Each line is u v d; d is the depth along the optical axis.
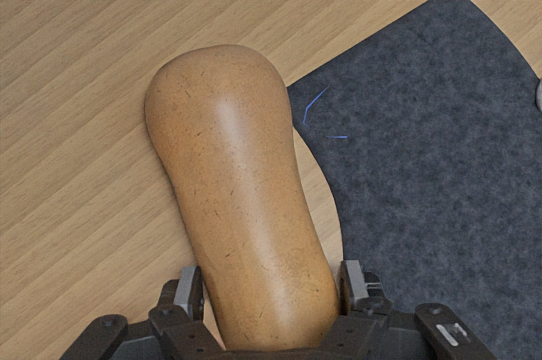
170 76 0.293
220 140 0.286
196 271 0.292
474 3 0.349
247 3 0.356
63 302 0.329
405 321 0.255
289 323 0.276
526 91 0.337
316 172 0.335
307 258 0.285
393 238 0.325
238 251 0.281
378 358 0.241
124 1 0.360
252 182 0.284
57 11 0.361
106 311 0.327
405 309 0.318
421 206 0.328
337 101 0.341
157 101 0.295
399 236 0.326
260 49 0.350
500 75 0.339
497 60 0.341
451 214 0.326
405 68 0.343
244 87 0.288
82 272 0.331
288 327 0.275
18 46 0.358
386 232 0.326
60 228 0.337
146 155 0.342
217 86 0.286
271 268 0.279
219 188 0.285
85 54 0.355
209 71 0.288
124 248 0.333
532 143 0.331
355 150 0.335
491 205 0.326
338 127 0.338
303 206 0.295
